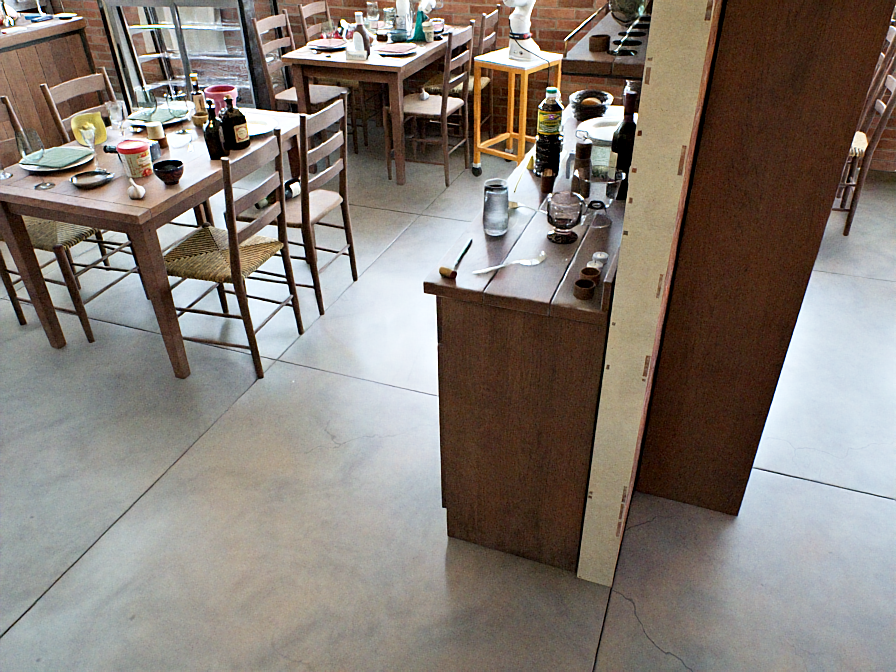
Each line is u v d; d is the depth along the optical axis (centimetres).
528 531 208.0
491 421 190.3
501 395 184.2
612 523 192.6
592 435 180.6
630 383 166.7
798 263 178.4
